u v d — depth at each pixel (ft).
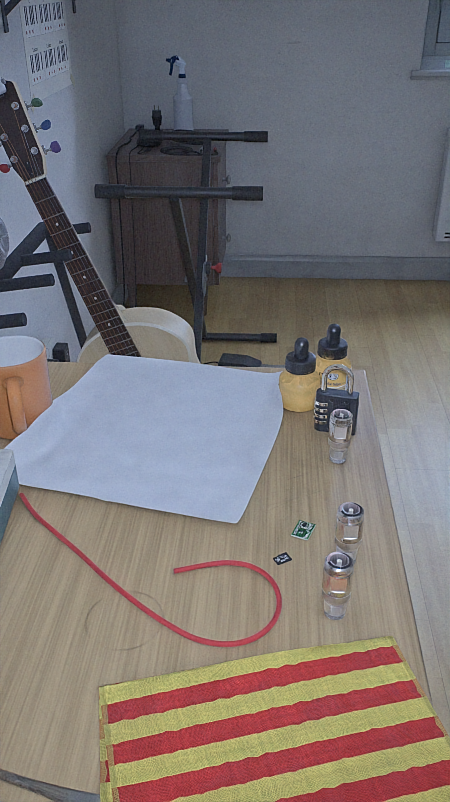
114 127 9.249
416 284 10.481
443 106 9.476
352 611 2.044
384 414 7.515
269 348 8.794
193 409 2.954
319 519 2.377
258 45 9.255
